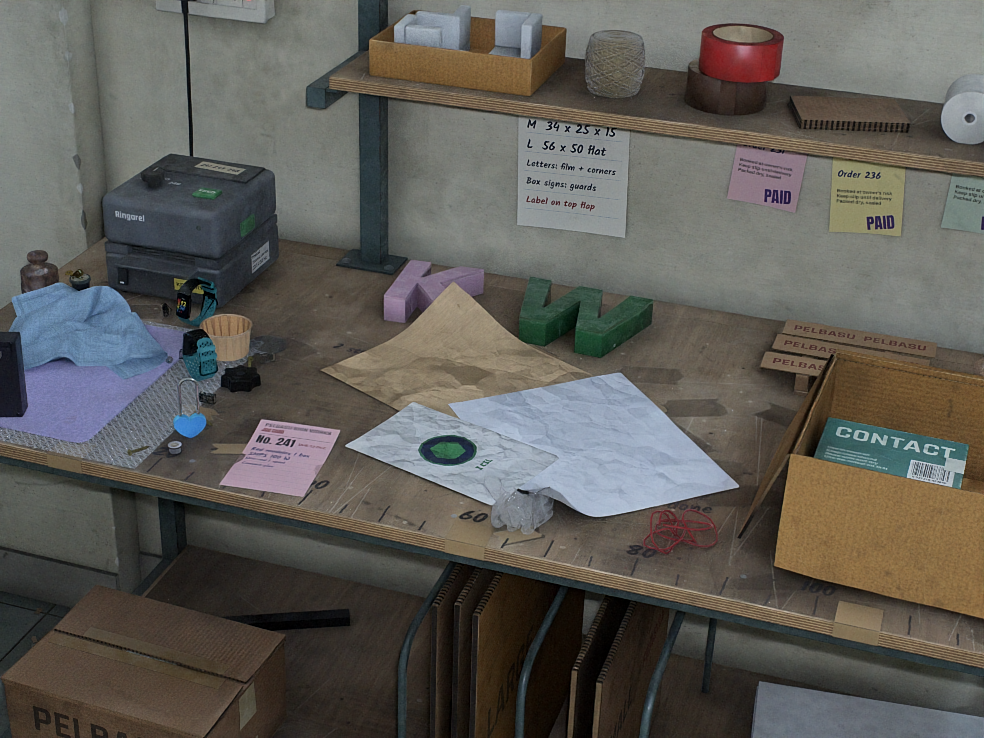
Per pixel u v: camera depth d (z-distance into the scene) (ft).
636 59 6.674
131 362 6.920
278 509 6.002
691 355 7.194
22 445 6.311
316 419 6.568
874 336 7.175
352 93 7.814
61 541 9.480
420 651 8.549
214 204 7.306
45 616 9.581
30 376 6.794
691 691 8.315
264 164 8.159
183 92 8.125
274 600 8.922
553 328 7.245
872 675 8.345
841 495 5.490
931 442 5.963
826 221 7.316
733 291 7.624
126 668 7.538
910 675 8.268
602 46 6.651
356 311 7.504
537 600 7.132
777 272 7.507
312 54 7.790
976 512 5.338
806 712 7.939
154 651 7.656
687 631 8.606
